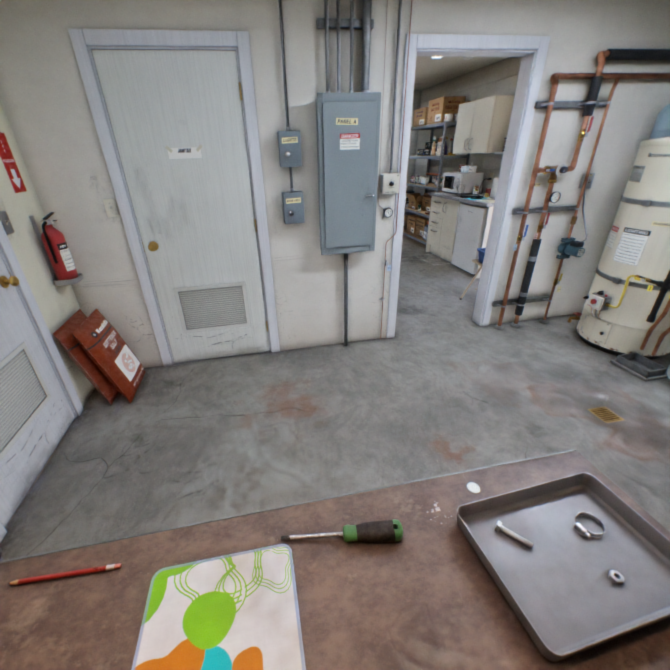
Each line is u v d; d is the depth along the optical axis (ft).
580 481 2.243
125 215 7.428
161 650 1.580
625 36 7.775
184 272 8.252
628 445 6.258
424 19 6.931
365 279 9.229
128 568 1.909
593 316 9.096
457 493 2.253
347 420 7.096
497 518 2.079
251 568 1.881
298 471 5.998
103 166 7.009
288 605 1.720
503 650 1.544
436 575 1.825
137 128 6.837
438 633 1.606
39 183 6.933
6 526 5.272
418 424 6.922
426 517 2.114
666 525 4.936
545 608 1.667
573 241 9.320
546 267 10.160
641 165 7.629
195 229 7.871
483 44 7.271
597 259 10.381
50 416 6.604
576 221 9.661
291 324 9.409
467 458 6.122
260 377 8.580
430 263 16.637
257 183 7.638
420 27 6.977
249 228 8.084
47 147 6.702
